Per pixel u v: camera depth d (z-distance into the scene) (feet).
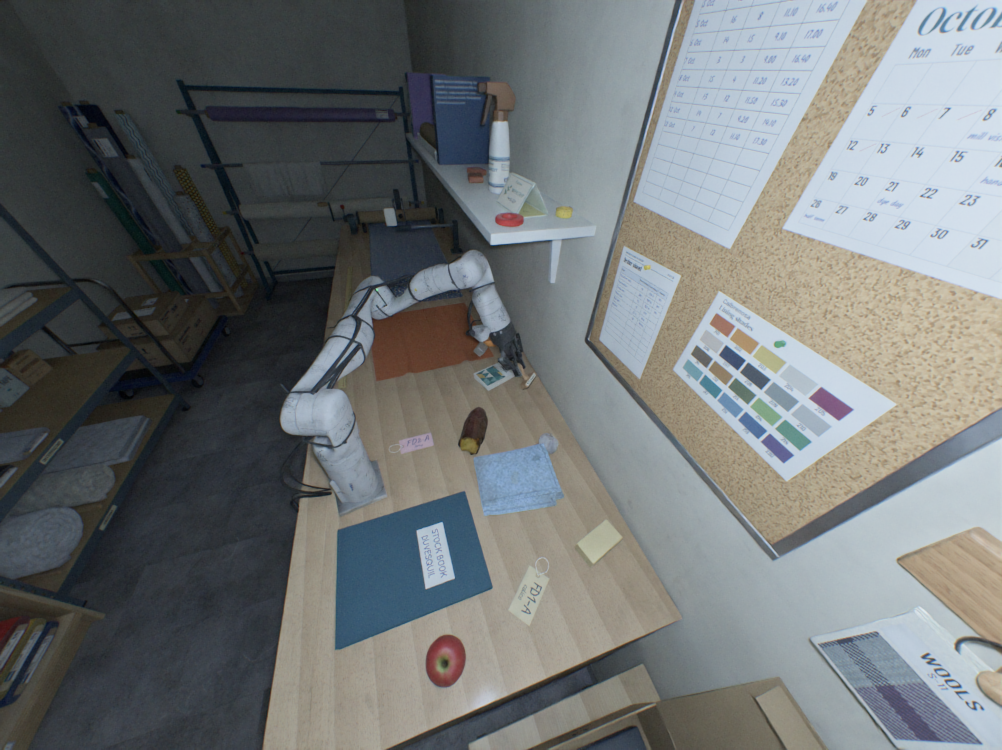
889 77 0.850
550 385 3.554
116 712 3.677
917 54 0.801
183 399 6.938
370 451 2.947
